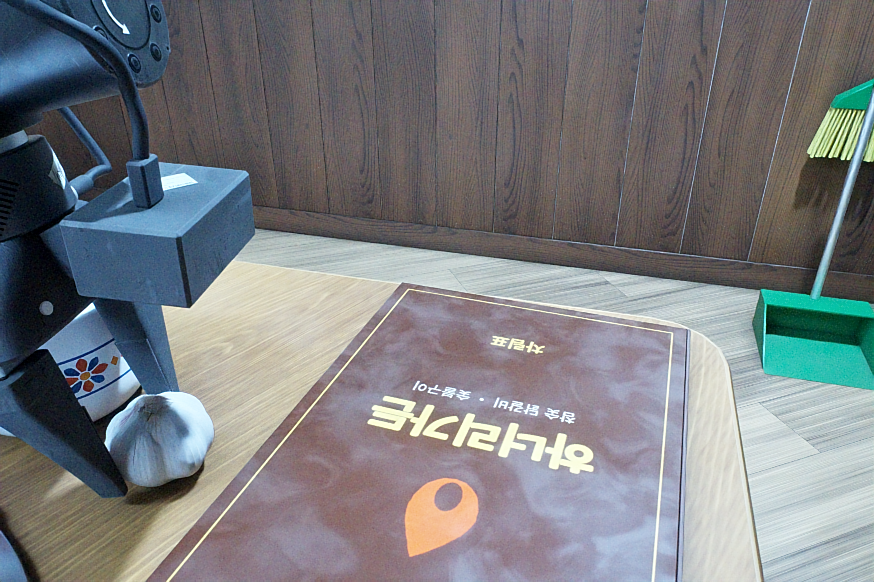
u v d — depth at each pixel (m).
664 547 0.287
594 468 0.329
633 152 1.951
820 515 1.250
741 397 1.566
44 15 0.200
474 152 2.089
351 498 0.312
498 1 1.863
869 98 1.657
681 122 1.876
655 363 0.409
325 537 0.292
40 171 0.263
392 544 0.289
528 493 0.315
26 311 0.256
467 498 0.312
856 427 1.471
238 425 0.372
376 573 0.276
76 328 0.333
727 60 1.771
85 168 2.559
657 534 0.293
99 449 0.296
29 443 0.279
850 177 1.599
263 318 0.475
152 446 0.310
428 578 0.273
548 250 2.167
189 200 0.257
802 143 1.814
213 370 0.419
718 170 1.908
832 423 1.483
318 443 0.346
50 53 0.212
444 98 2.035
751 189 1.907
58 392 0.275
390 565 0.279
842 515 1.250
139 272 0.242
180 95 2.291
